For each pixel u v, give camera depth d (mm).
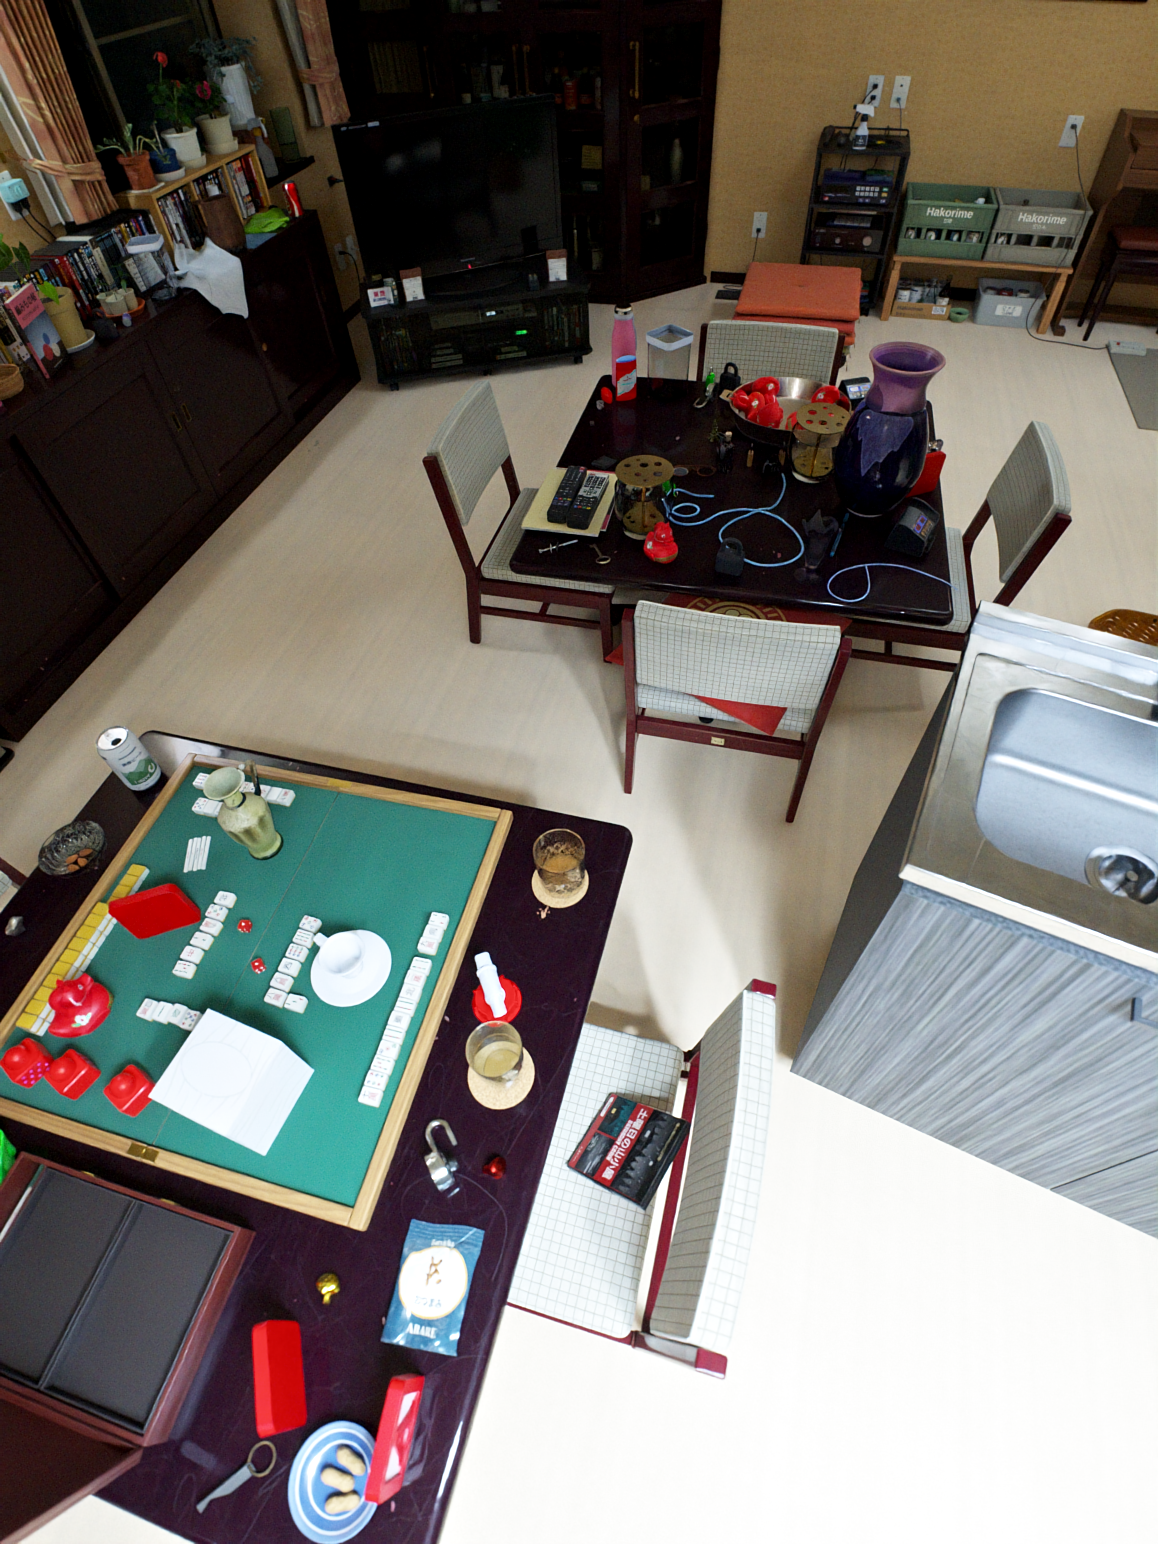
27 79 2083
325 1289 858
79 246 2337
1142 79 3126
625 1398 1240
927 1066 1177
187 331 2566
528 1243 1079
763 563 1690
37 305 2109
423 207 3119
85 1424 762
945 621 1566
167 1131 982
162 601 2632
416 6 3316
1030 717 1046
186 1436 793
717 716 1805
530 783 2060
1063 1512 1119
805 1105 1519
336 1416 801
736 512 1817
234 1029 942
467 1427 796
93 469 2329
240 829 1150
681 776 2053
